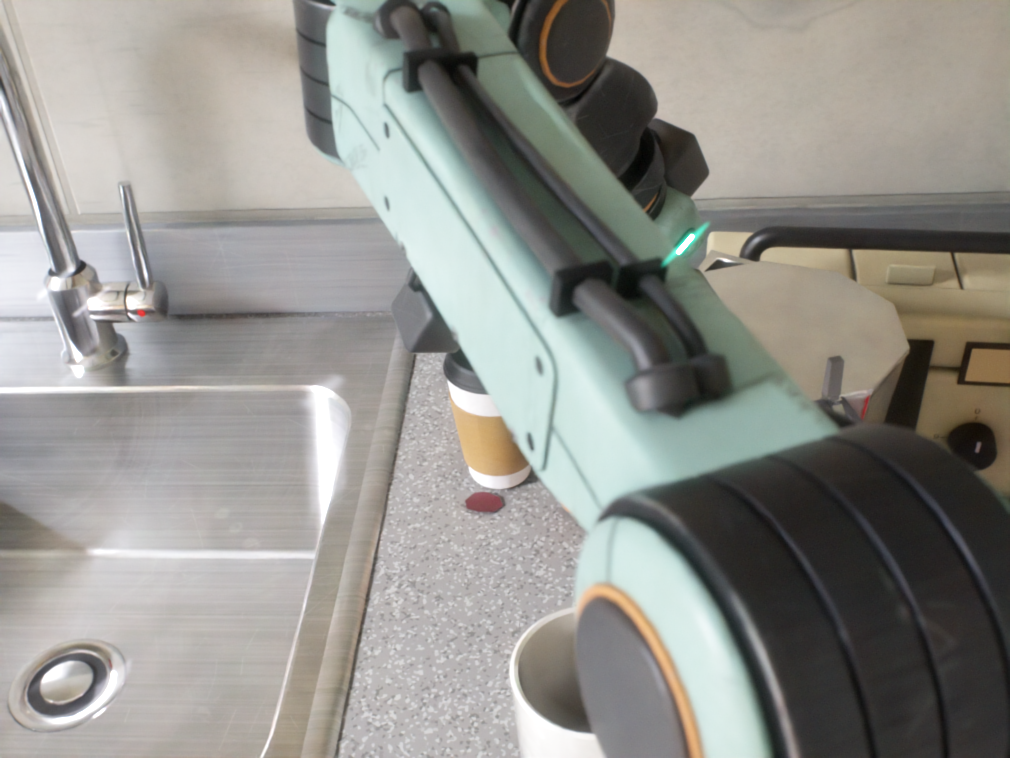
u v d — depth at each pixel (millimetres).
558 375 221
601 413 206
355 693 669
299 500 971
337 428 911
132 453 954
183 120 905
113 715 878
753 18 829
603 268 217
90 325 923
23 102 821
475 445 771
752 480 182
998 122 865
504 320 240
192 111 900
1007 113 860
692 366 205
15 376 941
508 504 788
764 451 196
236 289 984
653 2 826
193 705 881
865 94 858
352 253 955
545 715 615
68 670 911
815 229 679
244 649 922
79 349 933
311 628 707
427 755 633
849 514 175
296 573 985
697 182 455
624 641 177
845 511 176
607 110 386
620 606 180
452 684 670
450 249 262
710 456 195
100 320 921
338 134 322
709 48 844
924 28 826
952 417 722
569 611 583
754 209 922
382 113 284
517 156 255
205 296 990
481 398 738
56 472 971
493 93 277
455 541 763
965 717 166
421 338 427
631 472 199
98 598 976
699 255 936
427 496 800
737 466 190
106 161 931
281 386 910
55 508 994
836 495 178
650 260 224
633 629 175
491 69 285
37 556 1020
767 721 161
